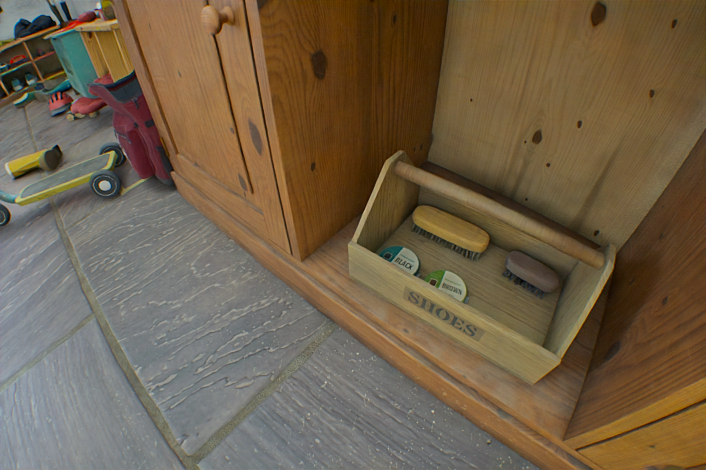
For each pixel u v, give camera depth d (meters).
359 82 0.450
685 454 0.209
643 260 0.407
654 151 0.417
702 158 0.322
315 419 0.485
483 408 0.413
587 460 0.329
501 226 0.544
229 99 0.425
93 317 0.614
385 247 0.582
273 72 0.331
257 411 0.494
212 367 0.545
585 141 0.499
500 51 0.511
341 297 0.541
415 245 0.584
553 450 0.358
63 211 0.879
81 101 1.286
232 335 0.590
